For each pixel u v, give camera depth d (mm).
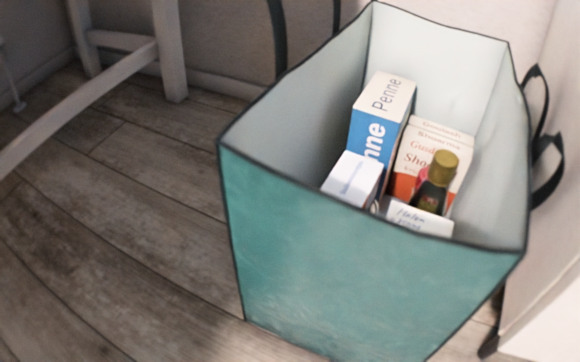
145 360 411
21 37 802
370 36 557
